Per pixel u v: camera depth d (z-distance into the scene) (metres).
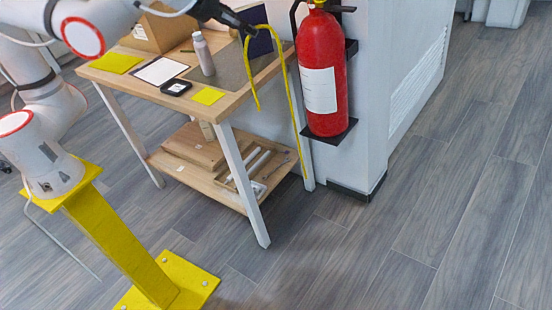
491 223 1.505
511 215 1.514
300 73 1.193
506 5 2.529
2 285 1.768
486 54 2.417
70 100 0.980
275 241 1.649
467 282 1.348
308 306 1.399
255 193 1.555
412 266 1.435
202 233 1.764
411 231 1.551
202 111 1.088
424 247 1.485
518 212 1.518
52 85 0.926
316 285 1.456
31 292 1.703
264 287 1.493
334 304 1.385
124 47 1.607
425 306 1.315
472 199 1.608
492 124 1.926
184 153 1.795
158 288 1.417
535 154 1.724
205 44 1.171
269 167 1.666
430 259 1.442
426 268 1.418
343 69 1.152
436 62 2.063
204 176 1.707
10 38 0.767
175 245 1.742
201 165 1.731
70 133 2.713
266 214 1.774
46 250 1.882
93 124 2.744
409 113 1.928
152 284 1.381
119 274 1.680
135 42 1.522
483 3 2.658
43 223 2.039
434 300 1.324
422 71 1.901
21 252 1.906
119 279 1.660
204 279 1.561
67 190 0.965
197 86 1.209
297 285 1.471
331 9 1.017
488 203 1.578
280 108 1.645
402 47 1.514
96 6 0.610
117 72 1.413
